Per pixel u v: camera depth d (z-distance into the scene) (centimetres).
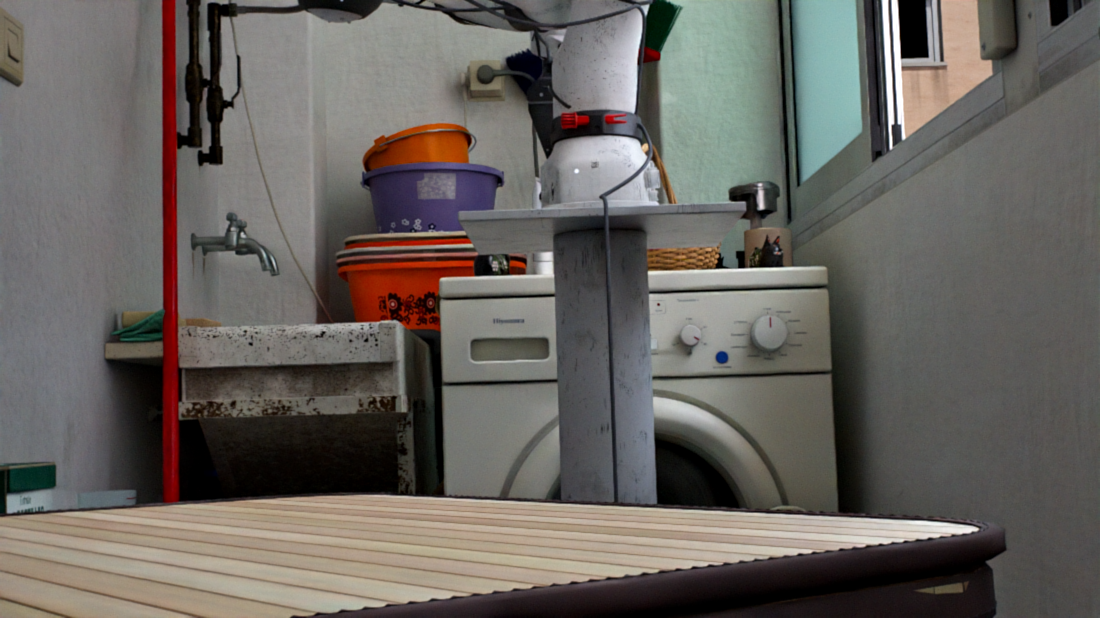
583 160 169.0
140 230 225.0
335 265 302.7
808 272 213.9
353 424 220.4
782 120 280.4
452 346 212.1
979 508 161.9
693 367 212.6
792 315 213.5
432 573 28.1
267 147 284.9
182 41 257.3
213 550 35.0
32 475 140.3
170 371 199.4
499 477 211.2
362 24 307.3
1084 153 128.9
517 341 214.8
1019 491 148.6
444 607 22.9
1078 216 130.7
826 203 242.3
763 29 285.4
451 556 31.5
